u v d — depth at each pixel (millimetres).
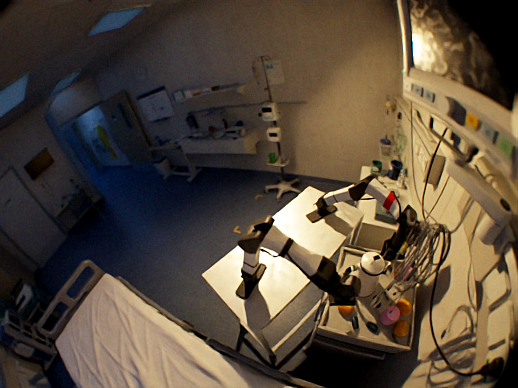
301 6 1192
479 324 164
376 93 1518
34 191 2909
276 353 1445
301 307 1680
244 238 604
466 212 239
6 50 463
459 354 231
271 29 1544
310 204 1191
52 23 626
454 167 241
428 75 200
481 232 192
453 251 468
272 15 1402
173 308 2002
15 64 735
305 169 2779
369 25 1014
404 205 592
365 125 1854
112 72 2950
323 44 1433
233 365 848
